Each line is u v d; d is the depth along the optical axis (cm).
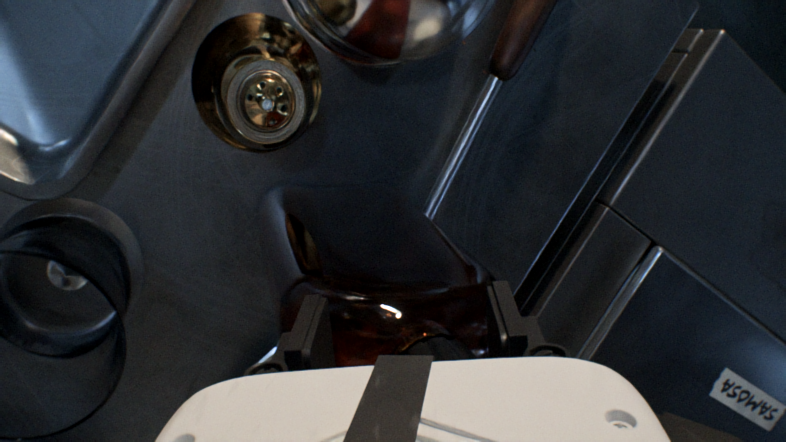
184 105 34.2
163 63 33.3
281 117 26.4
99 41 32.1
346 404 12.0
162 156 34.6
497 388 12.0
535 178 41.2
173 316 37.3
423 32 29.6
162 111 34.0
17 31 31.1
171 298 37.0
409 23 29.0
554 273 45.0
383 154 38.0
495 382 12.2
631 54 40.6
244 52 26.9
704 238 46.5
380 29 29.2
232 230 36.8
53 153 32.7
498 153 40.0
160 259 36.2
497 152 40.0
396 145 38.0
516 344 16.6
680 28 41.0
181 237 36.1
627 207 43.9
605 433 10.6
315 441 11.0
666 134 43.0
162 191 35.1
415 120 37.9
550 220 42.5
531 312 45.1
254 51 26.7
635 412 11.2
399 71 36.8
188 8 29.7
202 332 38.1
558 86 39.8
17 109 32.0
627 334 45.7
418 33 29.6
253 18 33.5
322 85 35.8
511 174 40.7
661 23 40.5
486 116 39.1
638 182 43.5
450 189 39.8
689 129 43.4
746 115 44.4
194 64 33.5
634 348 46.2
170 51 33.2
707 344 48.1
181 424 12.1
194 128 34.6
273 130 27.1
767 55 146.1
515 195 41.2
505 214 41.4
